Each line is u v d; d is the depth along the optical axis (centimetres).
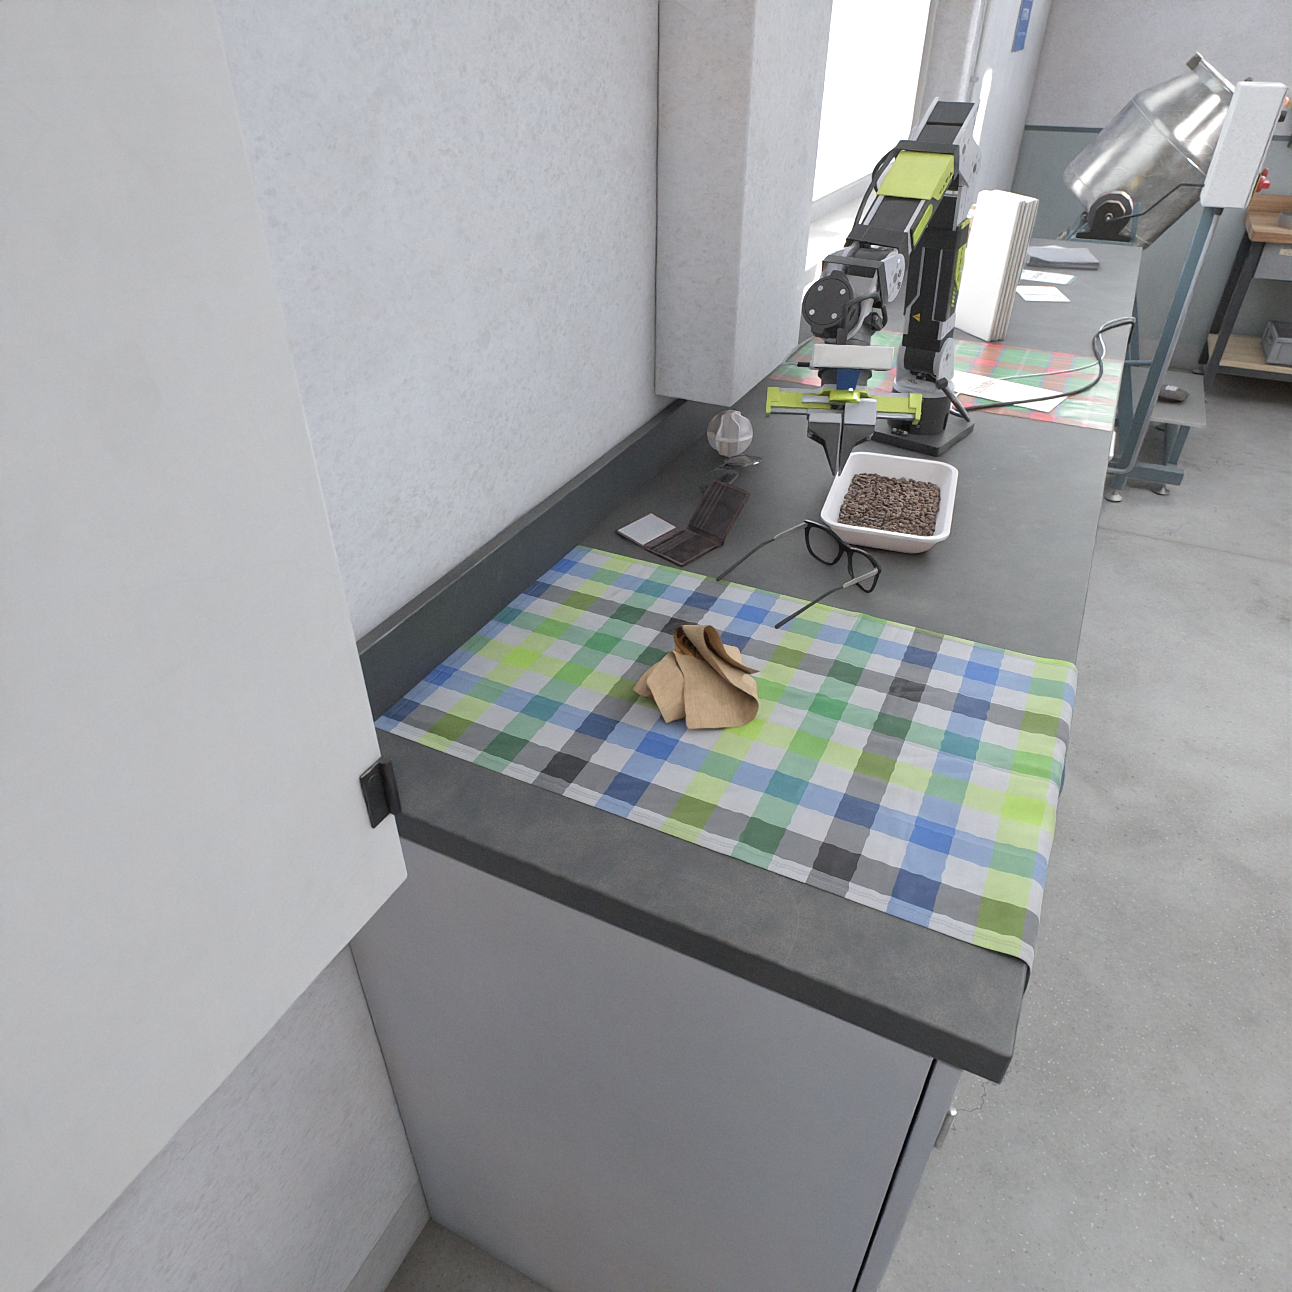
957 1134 143.0
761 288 123.4
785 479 131.5
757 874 70.7
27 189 28.9
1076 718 228.3
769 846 73.0
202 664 40.3
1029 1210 133.9
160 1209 79.7
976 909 67.8
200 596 39.2
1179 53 396.4
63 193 29.9
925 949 65.0
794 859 71.9
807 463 136.3
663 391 128.1
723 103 104.9
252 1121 88.4
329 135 66.1
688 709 84.5
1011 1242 130.4
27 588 32.3
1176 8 389.3
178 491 36.9
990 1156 140.3
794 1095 72.0
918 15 259.0
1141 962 169.2
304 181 65.1
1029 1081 150.2
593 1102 88.7
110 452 33.8
